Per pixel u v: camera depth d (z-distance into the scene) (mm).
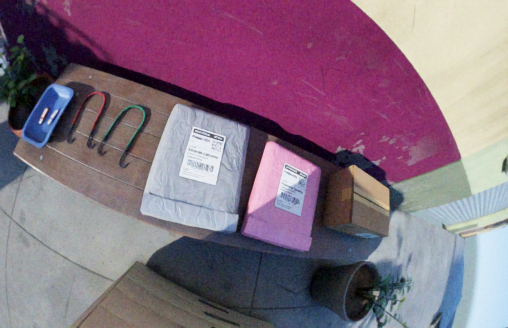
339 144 808
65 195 607
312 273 1059
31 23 226
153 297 424
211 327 442
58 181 327
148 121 509
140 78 622
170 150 466
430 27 246
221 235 499
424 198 1163
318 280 977
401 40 321
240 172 536
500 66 167
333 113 644
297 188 599
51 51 418
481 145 475
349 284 803
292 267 1019
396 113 550
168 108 551
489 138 414
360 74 465
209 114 553
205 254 850
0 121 379
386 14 279
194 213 440
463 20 167
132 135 474
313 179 644
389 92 484
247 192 577
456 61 276
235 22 401
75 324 108
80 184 362
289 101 639
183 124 506
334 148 845
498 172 557
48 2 196
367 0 268
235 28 418
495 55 159
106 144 430
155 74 600
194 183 468
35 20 227
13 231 343
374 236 649
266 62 508
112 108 464
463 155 593
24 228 403
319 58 458
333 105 608
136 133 475
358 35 359
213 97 686
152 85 656
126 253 682
